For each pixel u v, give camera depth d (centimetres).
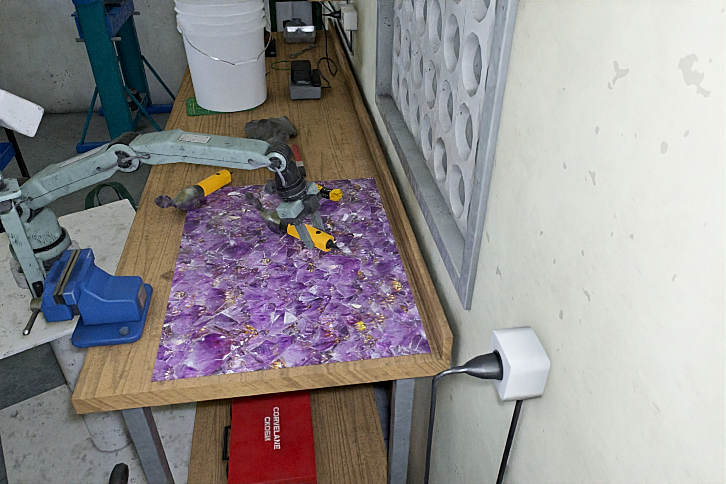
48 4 378.2
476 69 95.4
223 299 119.6
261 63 201.3
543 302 67.7
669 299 44.6
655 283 46.2
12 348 127.0
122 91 347.3
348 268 128.7
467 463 106.1
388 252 133.9
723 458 40.1
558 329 64.3
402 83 153.2
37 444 187.1
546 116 63.2
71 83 409.3
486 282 87.6
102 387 100.1
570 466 63.9
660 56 43.4
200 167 168.4
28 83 404.9
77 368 162.4
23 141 379.1
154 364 104.6
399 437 126.2
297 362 105.2
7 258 154.4
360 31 201.7
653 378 47.4
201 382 101.2
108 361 105.1
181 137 122.8
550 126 62.4
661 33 43.1
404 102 155.9
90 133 390.5
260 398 176.6
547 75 62.2
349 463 164.9
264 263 130.0
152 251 133.6
